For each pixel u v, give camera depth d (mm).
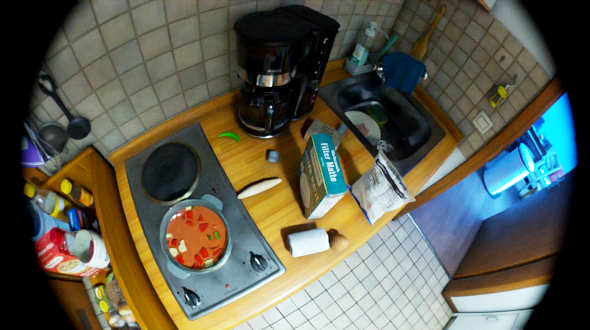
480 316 852
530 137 1504
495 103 566
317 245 475
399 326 1122
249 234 507
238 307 419
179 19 350
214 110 660
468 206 1698
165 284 405
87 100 316
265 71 422
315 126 642
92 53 248
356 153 671
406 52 842
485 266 1035
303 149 647
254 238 505
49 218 834
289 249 497
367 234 556
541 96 355
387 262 1357
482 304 881
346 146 677
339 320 1127
